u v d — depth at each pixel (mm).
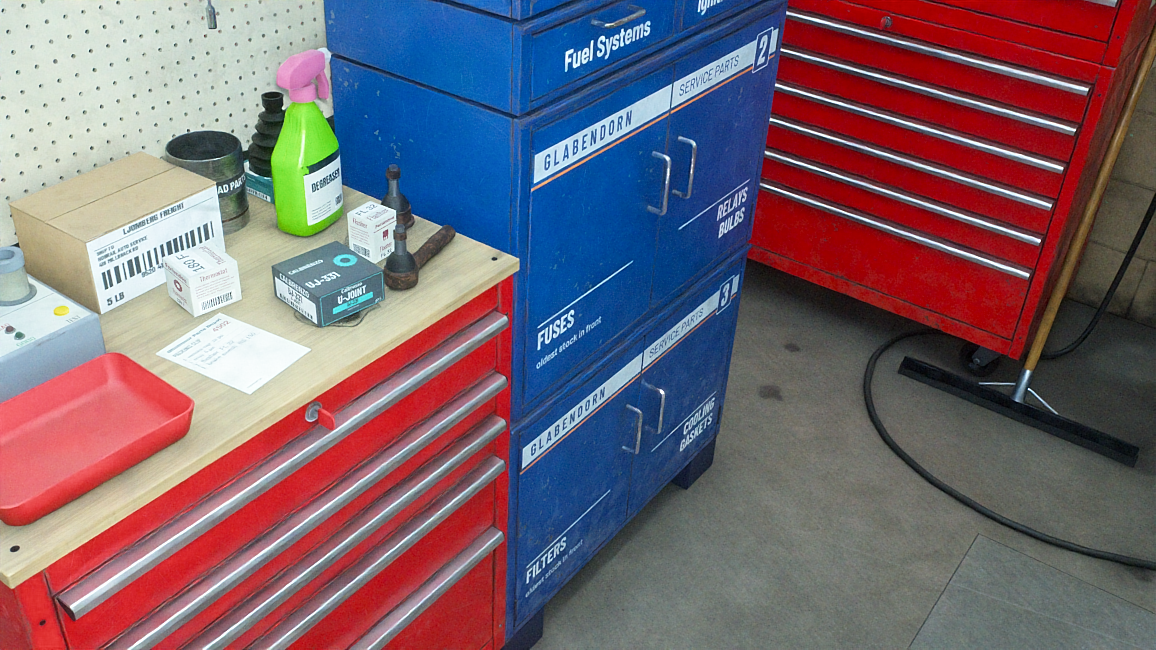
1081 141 2516
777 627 2240
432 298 1446
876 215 2905
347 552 1430
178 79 1561
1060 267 2829
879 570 2385
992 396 2863
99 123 1484
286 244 1542
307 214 1539
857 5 2692
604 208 1756
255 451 1250
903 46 2644
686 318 2184
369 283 1403
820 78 2832
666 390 2235
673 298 2101
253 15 1627
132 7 1461
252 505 1281
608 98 1645
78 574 1100
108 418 1209
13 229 1437
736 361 3005
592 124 1635
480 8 1433
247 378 1283
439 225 1608
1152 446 2786
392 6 1528
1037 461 2715
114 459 1114
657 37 1696
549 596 2135
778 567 2378
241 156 1536
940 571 2391
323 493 1382
